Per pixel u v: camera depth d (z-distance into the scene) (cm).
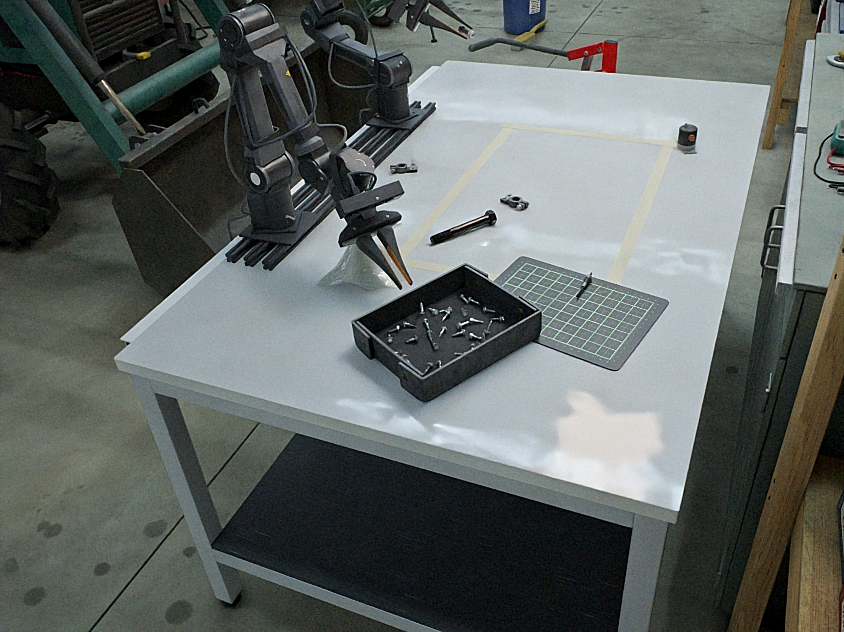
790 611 108.0
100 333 266.3
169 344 136.6
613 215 161.7
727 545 151.2
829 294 102.8
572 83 222.1
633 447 110.0
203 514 158.9
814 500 115.2
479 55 466.9
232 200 312.3
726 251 148.1
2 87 318.0
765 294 201.4
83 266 302.4
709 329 129.8
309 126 143.1
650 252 149.6
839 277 96.6
